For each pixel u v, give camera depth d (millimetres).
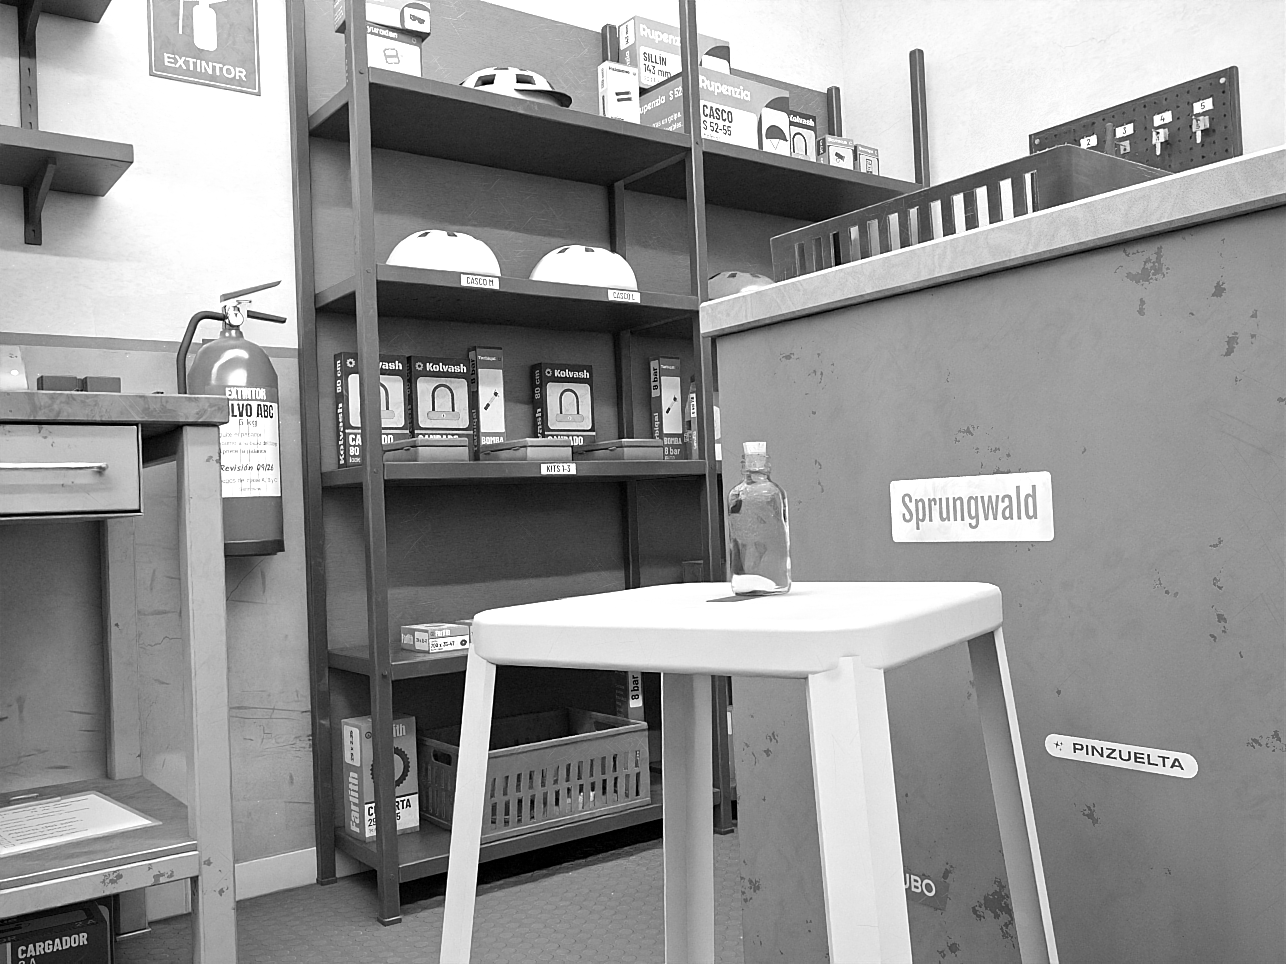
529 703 2566
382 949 1885
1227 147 2400
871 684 567
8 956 1570
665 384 2752
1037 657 861
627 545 2724
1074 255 829
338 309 2294
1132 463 797
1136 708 798
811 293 1028
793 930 1081
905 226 1023
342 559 2317
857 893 547
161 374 2125
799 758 1069
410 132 2316
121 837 1605
